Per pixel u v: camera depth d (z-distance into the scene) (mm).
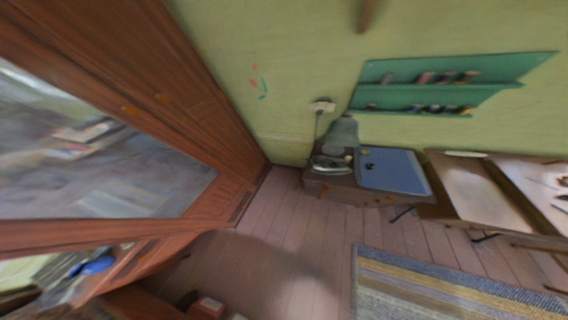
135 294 659
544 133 470
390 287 752
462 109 435
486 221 407
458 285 738
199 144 547
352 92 500
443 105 455
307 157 1142
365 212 1062
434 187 544
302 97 576
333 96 535
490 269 772
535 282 721
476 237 884
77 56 255
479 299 693
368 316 685
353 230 977
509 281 732
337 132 427
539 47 297
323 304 731
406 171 586
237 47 450
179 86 433
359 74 437
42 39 223
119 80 310
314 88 523
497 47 312
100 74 284
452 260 813
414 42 337
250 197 1125
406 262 822
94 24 266
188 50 427
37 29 217
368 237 938
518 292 698
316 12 330
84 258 562
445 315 666
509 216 411
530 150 548
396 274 787
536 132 474
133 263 610
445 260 816
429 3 278
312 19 343
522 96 387
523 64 320
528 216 405
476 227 464
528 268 761
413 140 655
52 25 227
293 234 993
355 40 361
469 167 550
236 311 740
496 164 512
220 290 808
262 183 1355
